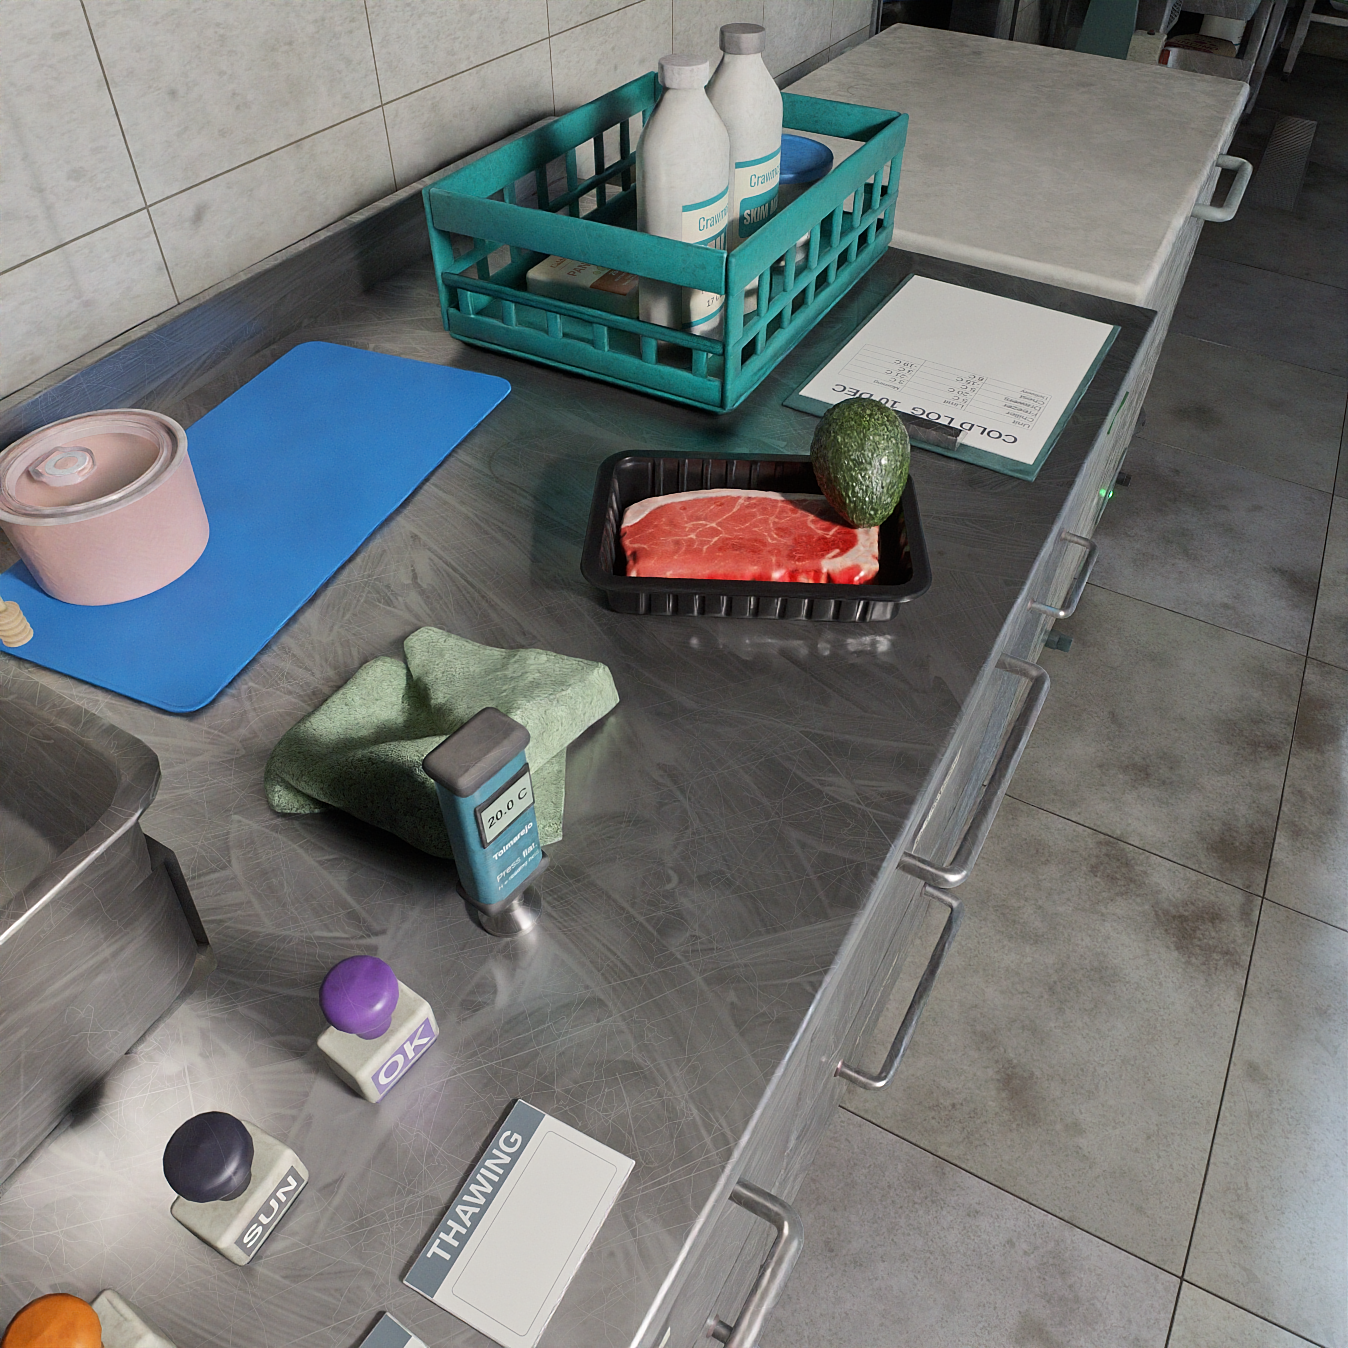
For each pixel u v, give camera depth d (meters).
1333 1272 1.167
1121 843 1.607
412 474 0.824
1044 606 1.030
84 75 0.761
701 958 0.530
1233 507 2.229
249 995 0.513
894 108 1.463
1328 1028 1.385
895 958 1.082
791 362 0.958
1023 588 0.735
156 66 0.809
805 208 0.861
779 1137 0.706
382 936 0.538
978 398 0.905
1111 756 1.731
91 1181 0.448
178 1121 0.468
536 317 0.985
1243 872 1.567
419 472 0.826
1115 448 1.681
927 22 3.326
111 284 0.848
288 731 0.609
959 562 0.755
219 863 0.569
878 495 0.705
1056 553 1.145
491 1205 0.442
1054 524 0.788
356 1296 0.418
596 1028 0.504
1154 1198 1.233
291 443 0.856
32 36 0.716
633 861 0.572
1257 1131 1.288
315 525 0.778
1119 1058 1.361
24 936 0.395
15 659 0.682
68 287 0.815
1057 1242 1.200
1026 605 1.015
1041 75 1.600
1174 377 2.622
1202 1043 1.374
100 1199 0.442
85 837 0.399
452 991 0.517
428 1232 0.437
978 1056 1.365
